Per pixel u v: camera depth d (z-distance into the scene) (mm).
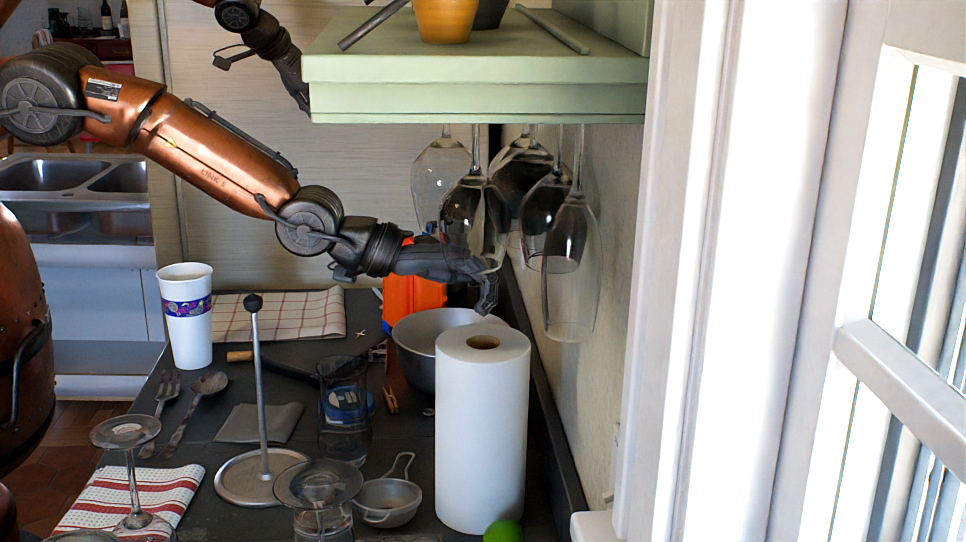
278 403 1424
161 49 1756
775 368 640
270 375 1512
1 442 1236
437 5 752
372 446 1310
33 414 1288
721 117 585
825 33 559
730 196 592
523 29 900
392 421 1378
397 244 988
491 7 871
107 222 2832
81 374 3027
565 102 734
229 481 1211
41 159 3171
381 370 1537
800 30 557
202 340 1515
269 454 1275
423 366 1401
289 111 1810
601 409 964
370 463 1268
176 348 1513
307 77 698
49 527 2563
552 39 821
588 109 738
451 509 1123
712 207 606
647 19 703
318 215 963
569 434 1160
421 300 1593
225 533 1116
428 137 1851
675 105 629
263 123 1814
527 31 883
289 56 1532
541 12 1096
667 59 642
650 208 681
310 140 1834
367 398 1374
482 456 1082
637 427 744
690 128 596
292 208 960
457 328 1130
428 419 1386
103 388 3039
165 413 1388
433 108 728
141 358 3323
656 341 684
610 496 862
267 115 1810
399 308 1633
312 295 1824
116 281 3379
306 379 1472
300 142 1834
